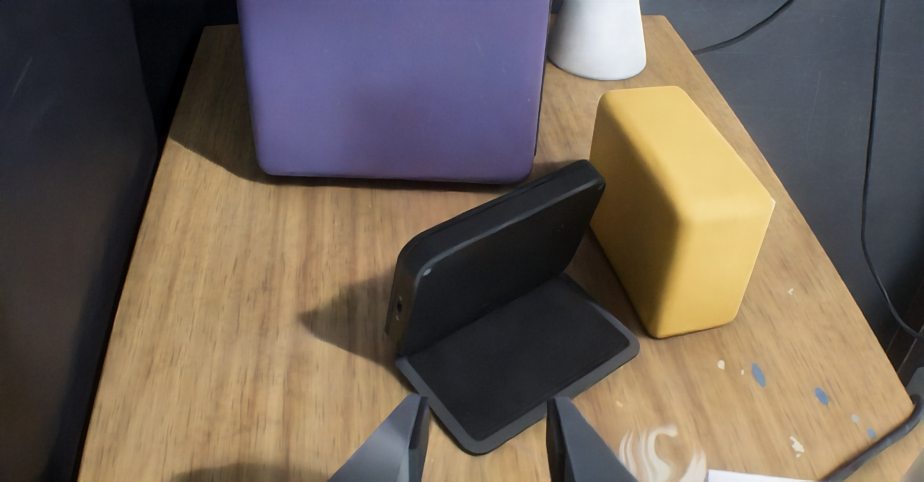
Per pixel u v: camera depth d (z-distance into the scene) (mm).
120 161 447
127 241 456
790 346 393
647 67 614
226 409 354
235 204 467
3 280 283
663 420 357
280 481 327
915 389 1134
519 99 429
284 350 383
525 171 463
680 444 347
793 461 339
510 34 404
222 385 364
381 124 442
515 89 425
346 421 353
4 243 286
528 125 442
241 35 413
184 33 620
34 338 311
